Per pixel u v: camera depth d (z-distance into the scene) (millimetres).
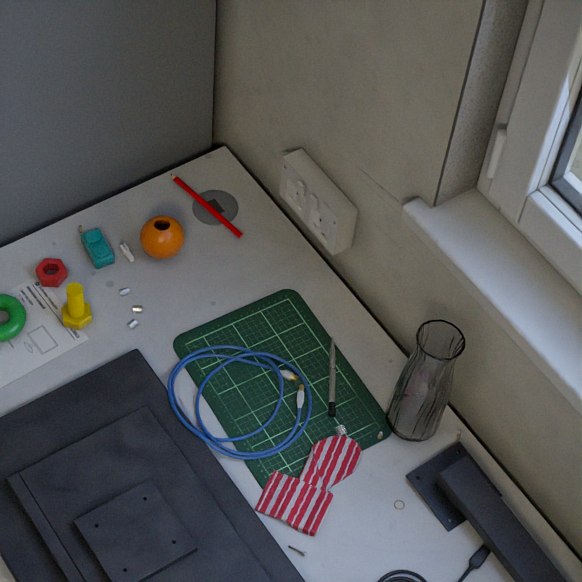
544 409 1617
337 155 1812
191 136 2108
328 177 1863
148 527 1629
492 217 1643
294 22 1748
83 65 1830
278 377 1829
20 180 1934
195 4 1874
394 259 1800
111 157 2024
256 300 1915
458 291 1680
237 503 1684
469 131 1554
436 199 1638
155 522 1634
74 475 1684
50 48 1765
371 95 1654
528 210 1549
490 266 1593
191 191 2032
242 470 1737
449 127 1526
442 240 1616
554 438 1626
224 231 1995
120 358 1818
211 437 1756
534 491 1734
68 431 1741
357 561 1660
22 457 1713
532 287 1575
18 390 1801
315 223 1889
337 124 1771
